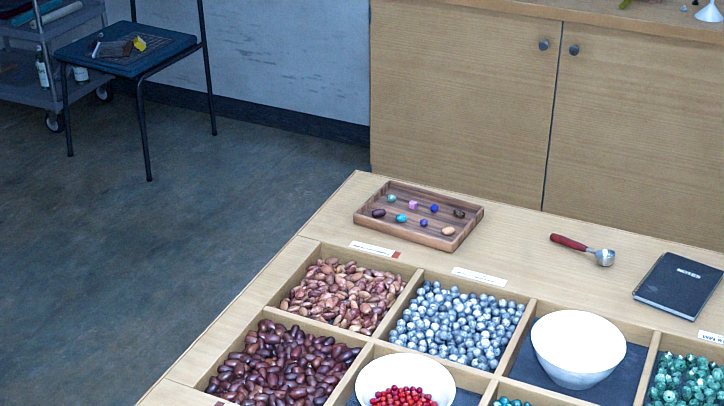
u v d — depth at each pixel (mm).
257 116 3898
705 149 2593
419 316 1403
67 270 3000
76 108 4069
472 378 1276
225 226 3224
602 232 1572
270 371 1297
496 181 2958
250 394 1256
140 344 2677
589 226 1589
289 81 3734
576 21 2555
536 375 1318
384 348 1323
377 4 2824
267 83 3789
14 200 3387
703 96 2519
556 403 1231
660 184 2709
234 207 3333
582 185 2826
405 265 1499
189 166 3601
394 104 2981
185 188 3454
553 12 2572
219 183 3484
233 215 3286
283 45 3657
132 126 3909
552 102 2730
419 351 1333
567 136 2765
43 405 2460
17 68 4092
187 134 3840
